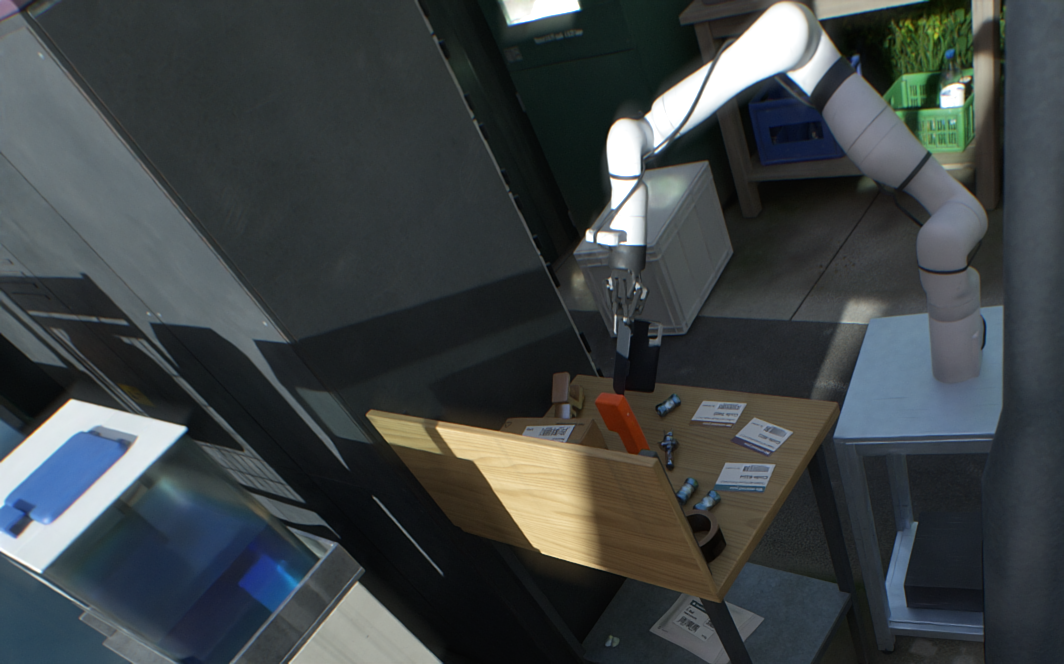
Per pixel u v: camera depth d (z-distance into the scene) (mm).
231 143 1231
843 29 4013
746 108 3800
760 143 3560
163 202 1206
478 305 1678
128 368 1989
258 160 1268
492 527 1648
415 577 2218
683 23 3188
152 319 1629
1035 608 1373
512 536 1632
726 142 3550
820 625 1953
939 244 1353
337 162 1365
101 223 1379
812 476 1671
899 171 1338
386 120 1412
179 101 1163
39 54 1048
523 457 1318
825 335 3122
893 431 1564
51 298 1849
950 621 2059
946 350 1524
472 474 1480
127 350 1877
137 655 1320
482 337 1709
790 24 1246
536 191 4013
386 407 1574
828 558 2503
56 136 1208
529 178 3957
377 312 1502
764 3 2974
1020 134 806
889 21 3916
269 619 1148
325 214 1374
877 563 1921
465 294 1645
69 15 1042
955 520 2105
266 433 1854
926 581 2030
